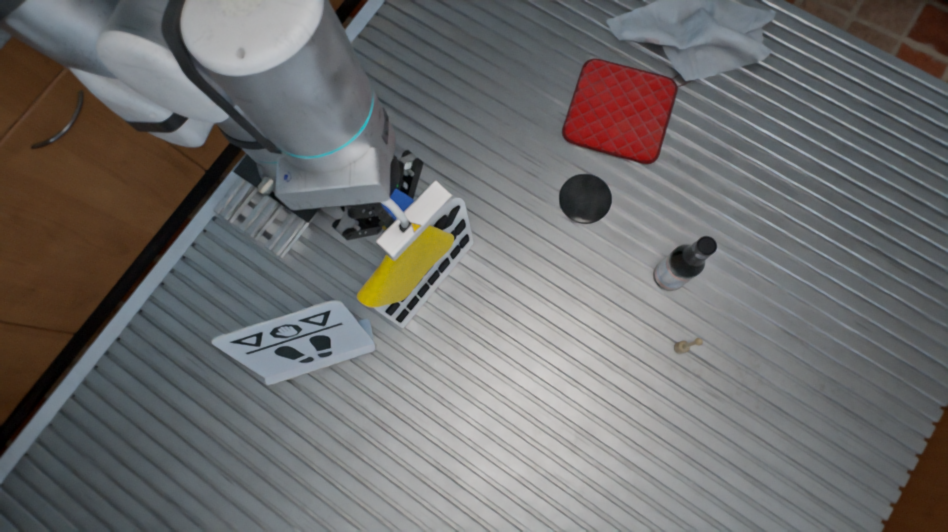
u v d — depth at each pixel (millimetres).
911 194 1033
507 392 992
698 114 1095
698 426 964
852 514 923
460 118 1111
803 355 981
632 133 1075
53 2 558
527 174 1091
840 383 969
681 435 974
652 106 1085
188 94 434
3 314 1410
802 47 1107
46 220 1365
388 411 996
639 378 986
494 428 980
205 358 1045
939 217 1021
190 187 1731
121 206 1541
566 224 1053
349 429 992
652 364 990
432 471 970
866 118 1069
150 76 424
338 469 979
